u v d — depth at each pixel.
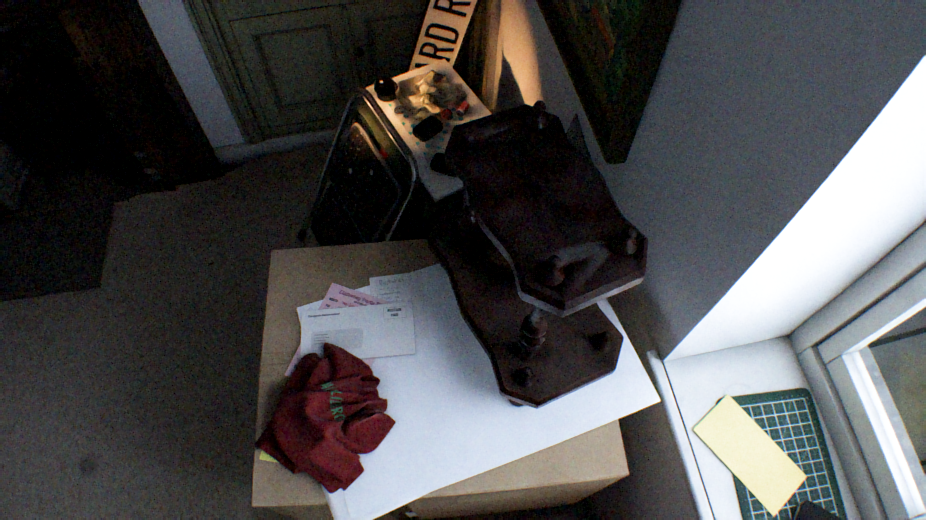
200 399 1.899
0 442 1.777
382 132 1.762
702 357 1.074
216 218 2.301
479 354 1.021
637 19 0.912
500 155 0.763
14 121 2.039
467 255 0.999
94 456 1.775
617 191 1.185
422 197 1.630
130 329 2.031
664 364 1.067
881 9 0.443
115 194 2.365
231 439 1.830
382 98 1.769
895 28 0.432
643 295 1.128
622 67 1.015
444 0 1.881
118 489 1.723
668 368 1.063
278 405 0.934
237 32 1.898
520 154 0.765
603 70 1.112
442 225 1.032
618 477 0.928
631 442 1.311
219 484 1.750
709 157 0.800
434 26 1.955
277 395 0.976
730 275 0.791
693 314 0.923
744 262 0.750
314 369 0.962
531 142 0.776
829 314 0.963
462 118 1.744
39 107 2.077
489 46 2.165
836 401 0.973
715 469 0.961
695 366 1.065
